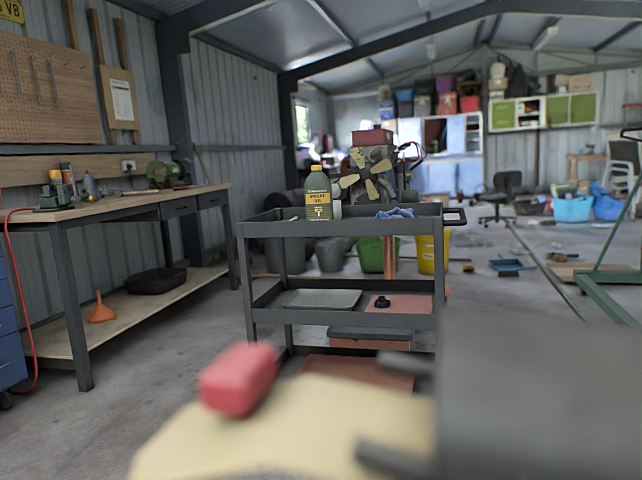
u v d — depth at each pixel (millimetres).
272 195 5750
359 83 9388
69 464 1656
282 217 2036
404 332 2251
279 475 1522
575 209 5518
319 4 4527
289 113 6813
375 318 1576
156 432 1817
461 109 8513
